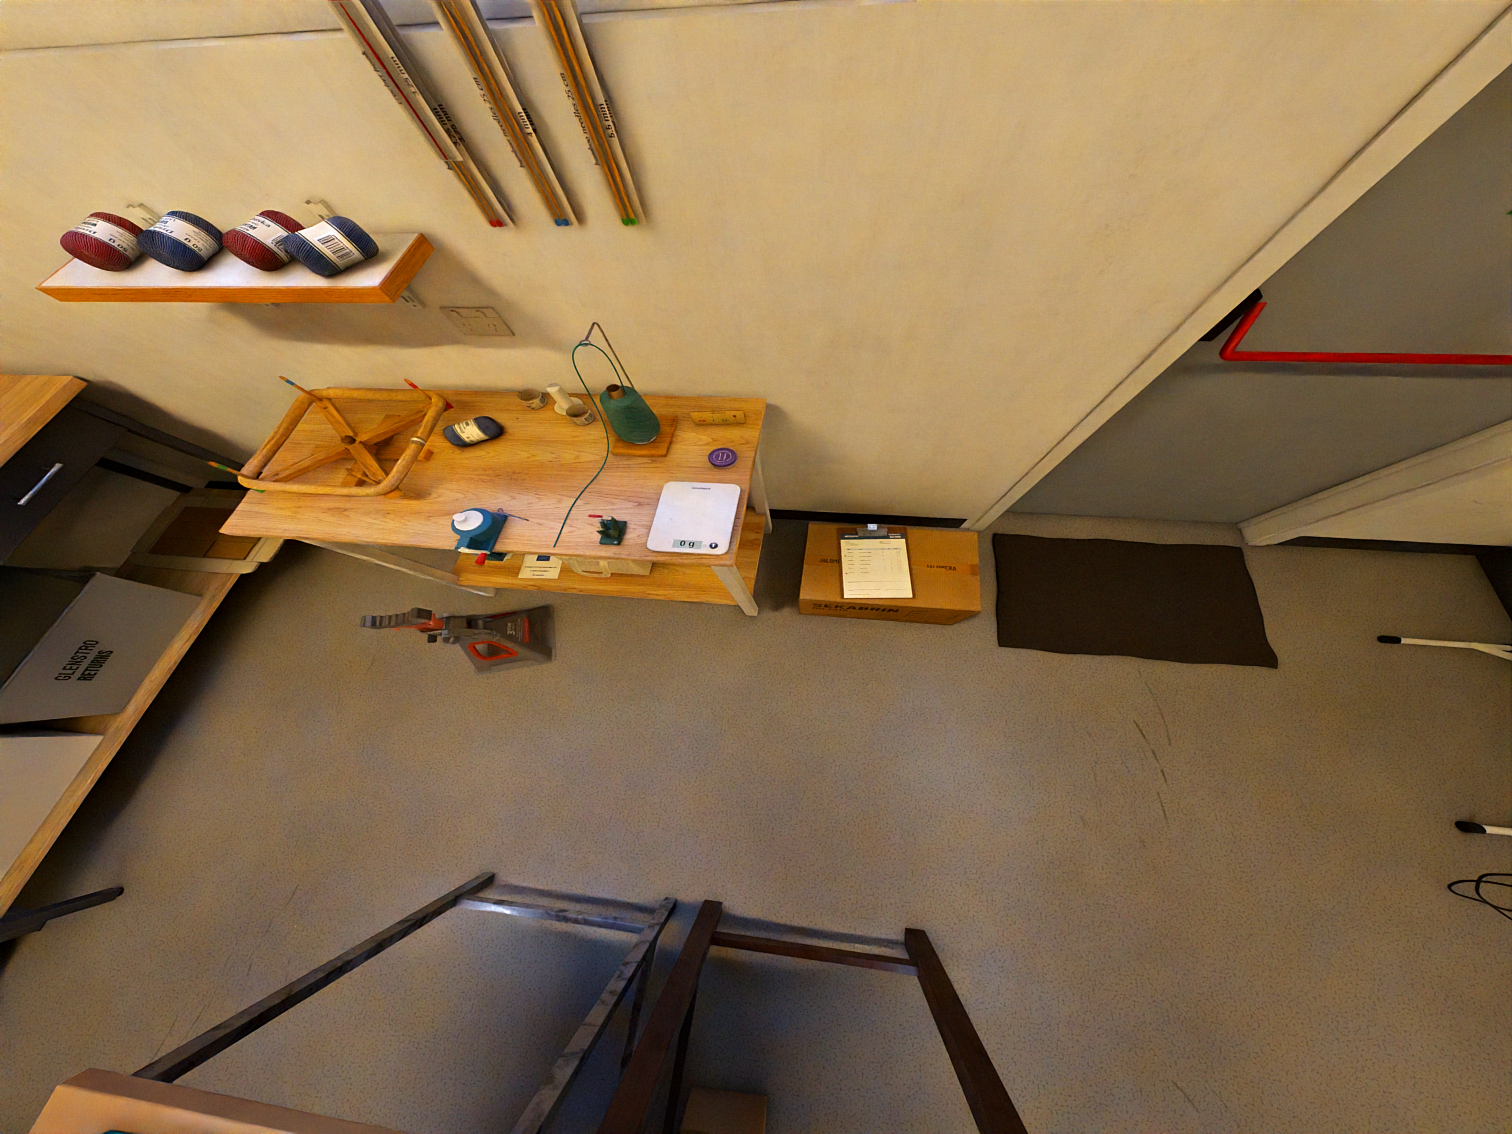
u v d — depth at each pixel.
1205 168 0.576
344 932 1.374
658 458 1.029
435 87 0.564
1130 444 1.307
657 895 1.362
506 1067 1.220
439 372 1.129
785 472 1.487
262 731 1.653
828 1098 1.155
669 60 0.520
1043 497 1.678
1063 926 1.270
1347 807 1.344
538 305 0.891
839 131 0.572
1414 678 1.480
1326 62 0.476
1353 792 1.359
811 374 1.016
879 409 1.117
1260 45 0.468
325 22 0.532
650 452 1.021
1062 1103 1.124
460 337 0.999
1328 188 0.577
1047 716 1.503
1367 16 0.443
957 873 1.337
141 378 1.276
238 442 1.635
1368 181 0.566
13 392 1.205
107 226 0.725
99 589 1.433
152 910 1.432
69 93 0.606
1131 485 1.535
